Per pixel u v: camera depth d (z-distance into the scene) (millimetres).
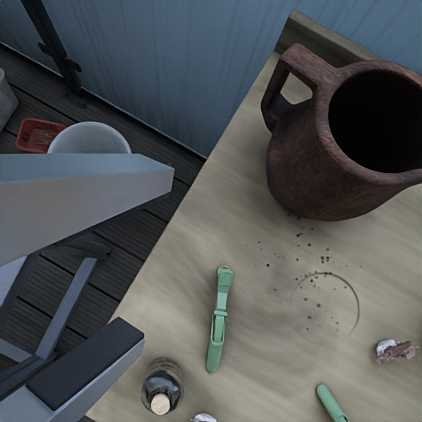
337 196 344
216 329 417
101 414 415
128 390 421
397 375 443
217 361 423
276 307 448
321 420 429
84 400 97
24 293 1246
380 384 440
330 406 417
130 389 422
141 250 1295
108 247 1218
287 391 432
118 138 1091
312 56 318
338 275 459
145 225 1310
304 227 466
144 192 85
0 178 55
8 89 1238
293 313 448
